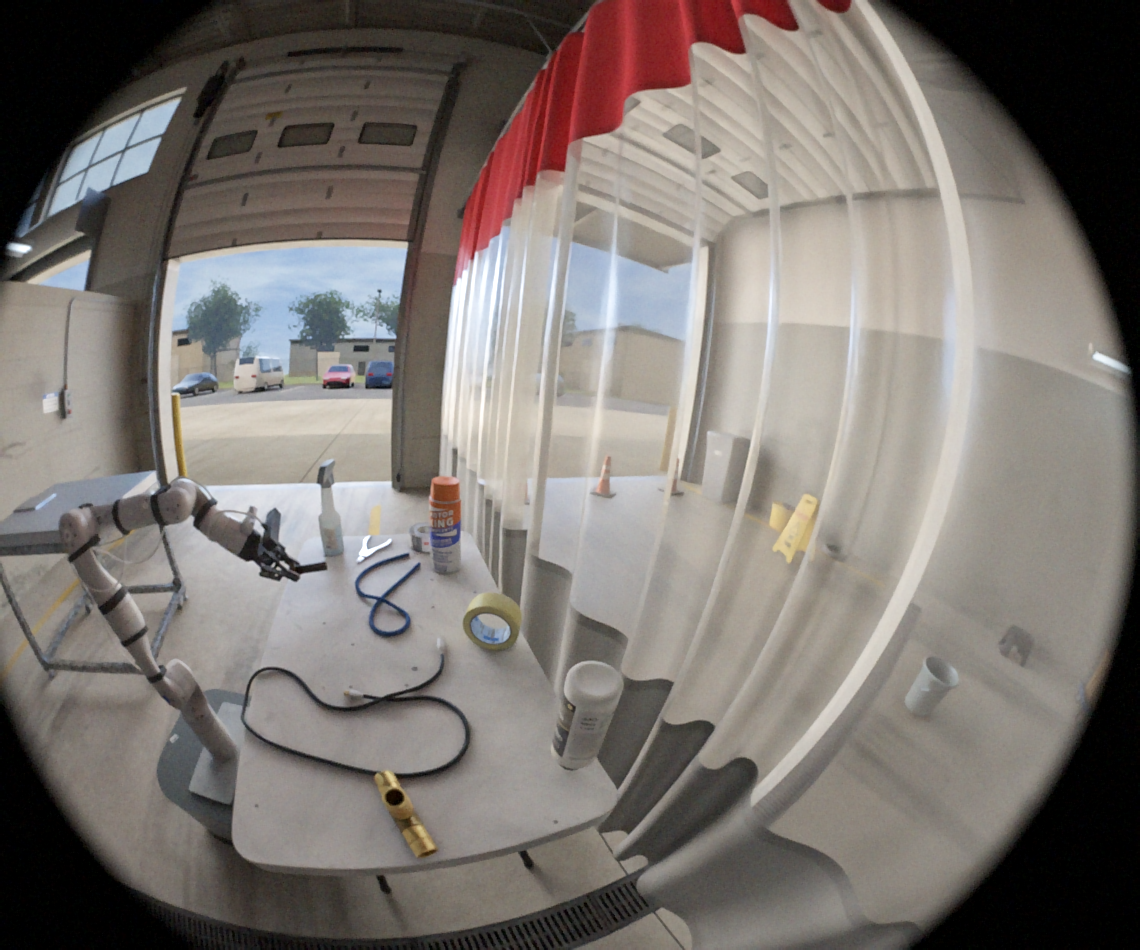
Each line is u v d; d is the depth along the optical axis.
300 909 0.268
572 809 0.342
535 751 0.437
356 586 0.758
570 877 0.582
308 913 0.268
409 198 2.588
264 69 1.037
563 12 1.464
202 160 1.320
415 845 0.239
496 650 0.653
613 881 0.564
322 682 0.477
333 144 1.998
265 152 1.687
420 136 2.327
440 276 3.076
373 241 2.719
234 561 1.766
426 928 0.355
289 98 1.461
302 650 0.531
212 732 0.453
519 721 0.492
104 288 1.244
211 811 0.312
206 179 1.473
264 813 0.214
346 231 2.471
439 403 3.502
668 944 0.323
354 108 1.877
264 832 0.188
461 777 0.374
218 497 2.604
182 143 1.052
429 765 0.383
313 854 0.193
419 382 3.351
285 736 0.347
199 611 1.240
